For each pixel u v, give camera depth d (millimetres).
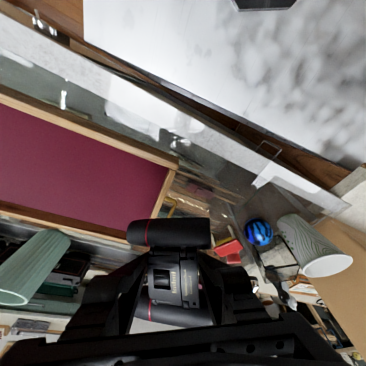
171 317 137
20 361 55
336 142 344
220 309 108
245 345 63
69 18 771
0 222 357
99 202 283
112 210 295
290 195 435
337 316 273
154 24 230
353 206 352
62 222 292
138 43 243
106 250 426
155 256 140
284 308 2490
